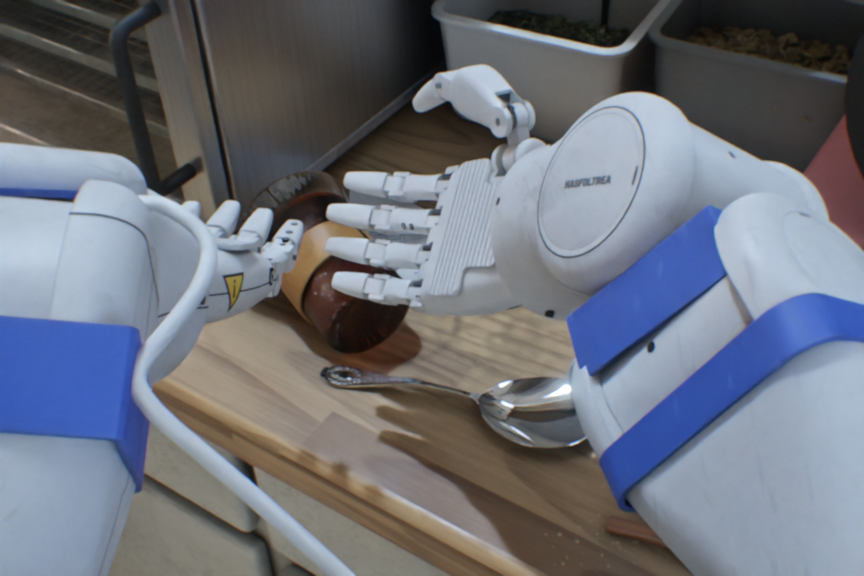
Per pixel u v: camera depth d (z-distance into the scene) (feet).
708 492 1.114
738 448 1.091
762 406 1.074
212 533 2.854
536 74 2.811
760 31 2.940
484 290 1.696
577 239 1.316
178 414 2.361
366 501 2.096
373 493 2.086
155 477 2.853
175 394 2.321
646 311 1.224
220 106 2.409
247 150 2.538
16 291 0.776
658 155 1.248
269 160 2.620
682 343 1.178
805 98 2.603
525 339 2.380
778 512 1.055
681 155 1.248
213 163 2.463
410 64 2.997
